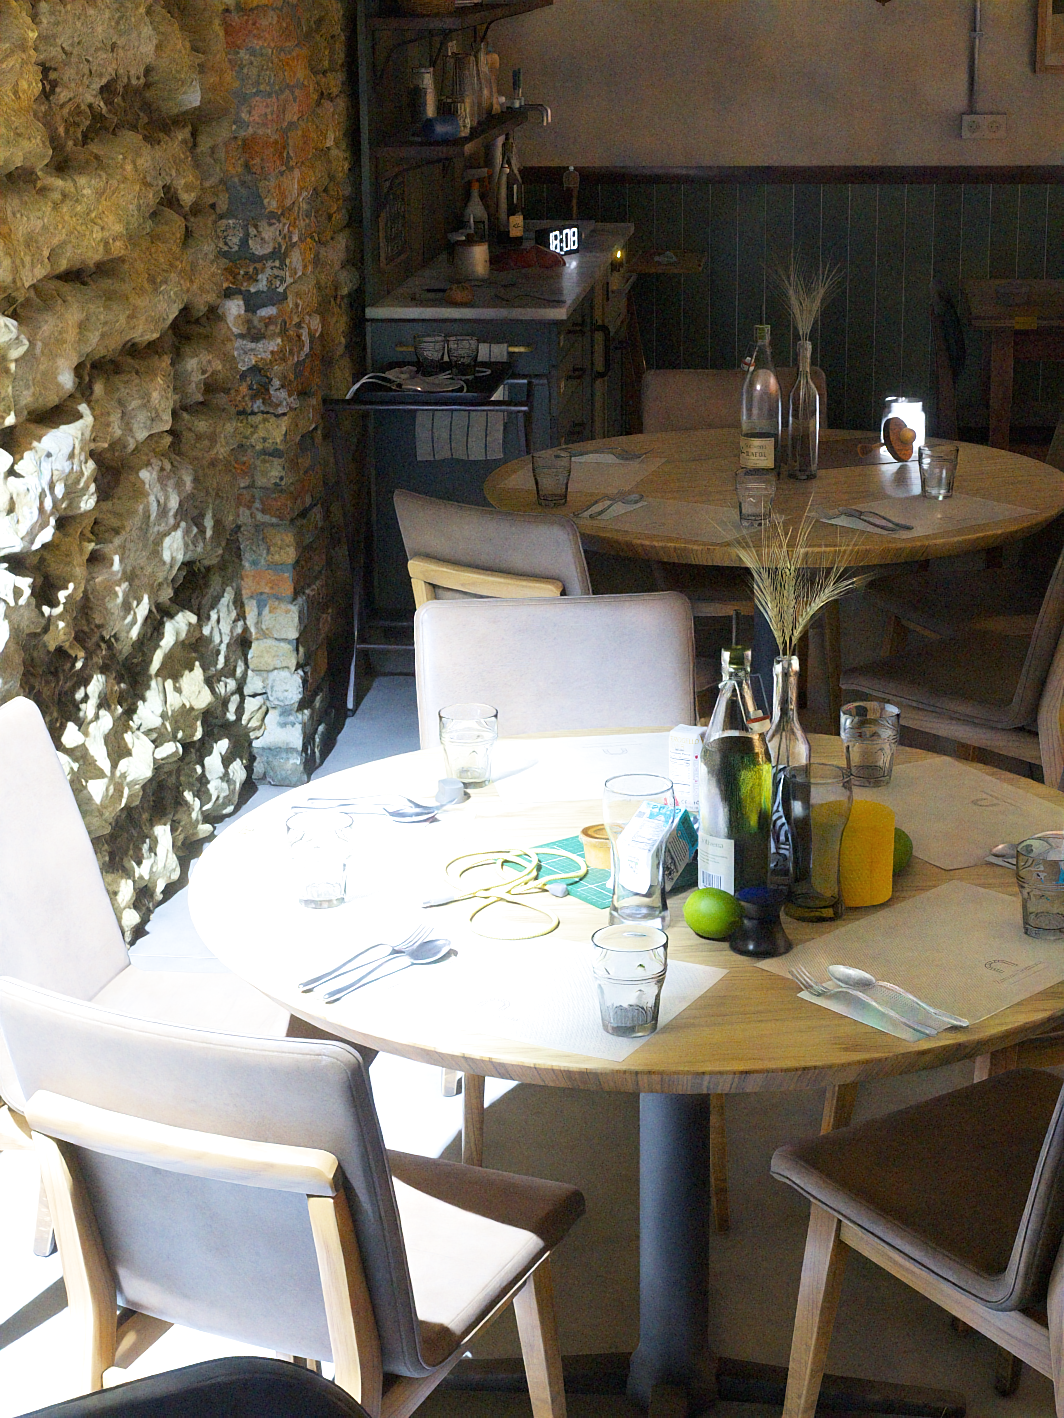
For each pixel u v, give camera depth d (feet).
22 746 11.644
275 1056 8.161
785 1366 11.508
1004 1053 11.462
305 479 19.197
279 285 18.289
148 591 16.648
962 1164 10.067
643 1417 11.131
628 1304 12.047
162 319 16.419
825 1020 8.992
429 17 21.700
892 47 29.783
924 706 16.263
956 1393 11.019
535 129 30.557
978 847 10.640
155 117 16.750
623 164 30.544
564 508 16.907
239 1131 8.406
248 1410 6.271
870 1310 11.962
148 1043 8.343
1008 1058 11.478
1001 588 18.788
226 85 17.906
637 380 30.732
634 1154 13.516
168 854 17.006
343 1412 6.339
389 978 9.368
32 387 14.042
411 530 16.093
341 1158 8.321
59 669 15.036
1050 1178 8.883
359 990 9.267
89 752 15.510
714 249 30.658
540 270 24.628
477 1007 9.137
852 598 24.512
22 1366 11.591
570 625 13.434
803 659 20.827
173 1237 8.871
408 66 23.888
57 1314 12.025
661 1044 8.819
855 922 9.860
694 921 9.673
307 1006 9.178
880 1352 11.609
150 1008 11.685
